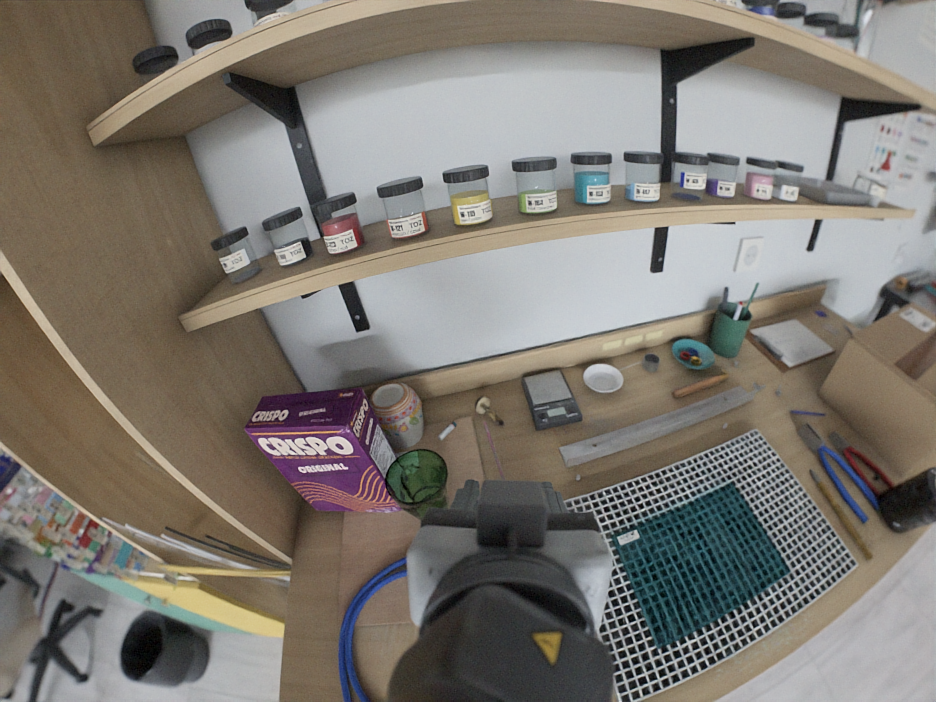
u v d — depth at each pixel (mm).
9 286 228
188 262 334
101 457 365
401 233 342
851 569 229
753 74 353
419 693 53
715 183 366
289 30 175
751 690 559
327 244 344
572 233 331
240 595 595
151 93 169
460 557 129
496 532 134
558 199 408
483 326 614
